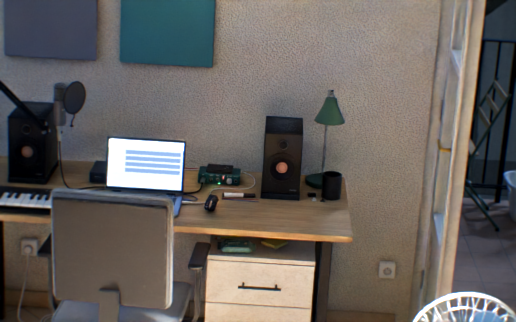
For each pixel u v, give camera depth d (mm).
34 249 4988
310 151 4850
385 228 4953
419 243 5002
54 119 4245
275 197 4496
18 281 5082
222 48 4716
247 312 4341
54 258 3845
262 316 4345
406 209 4922
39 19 4660
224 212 4323
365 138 4824
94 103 4807
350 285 5045
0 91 4801
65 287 3884
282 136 4417
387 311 5080
